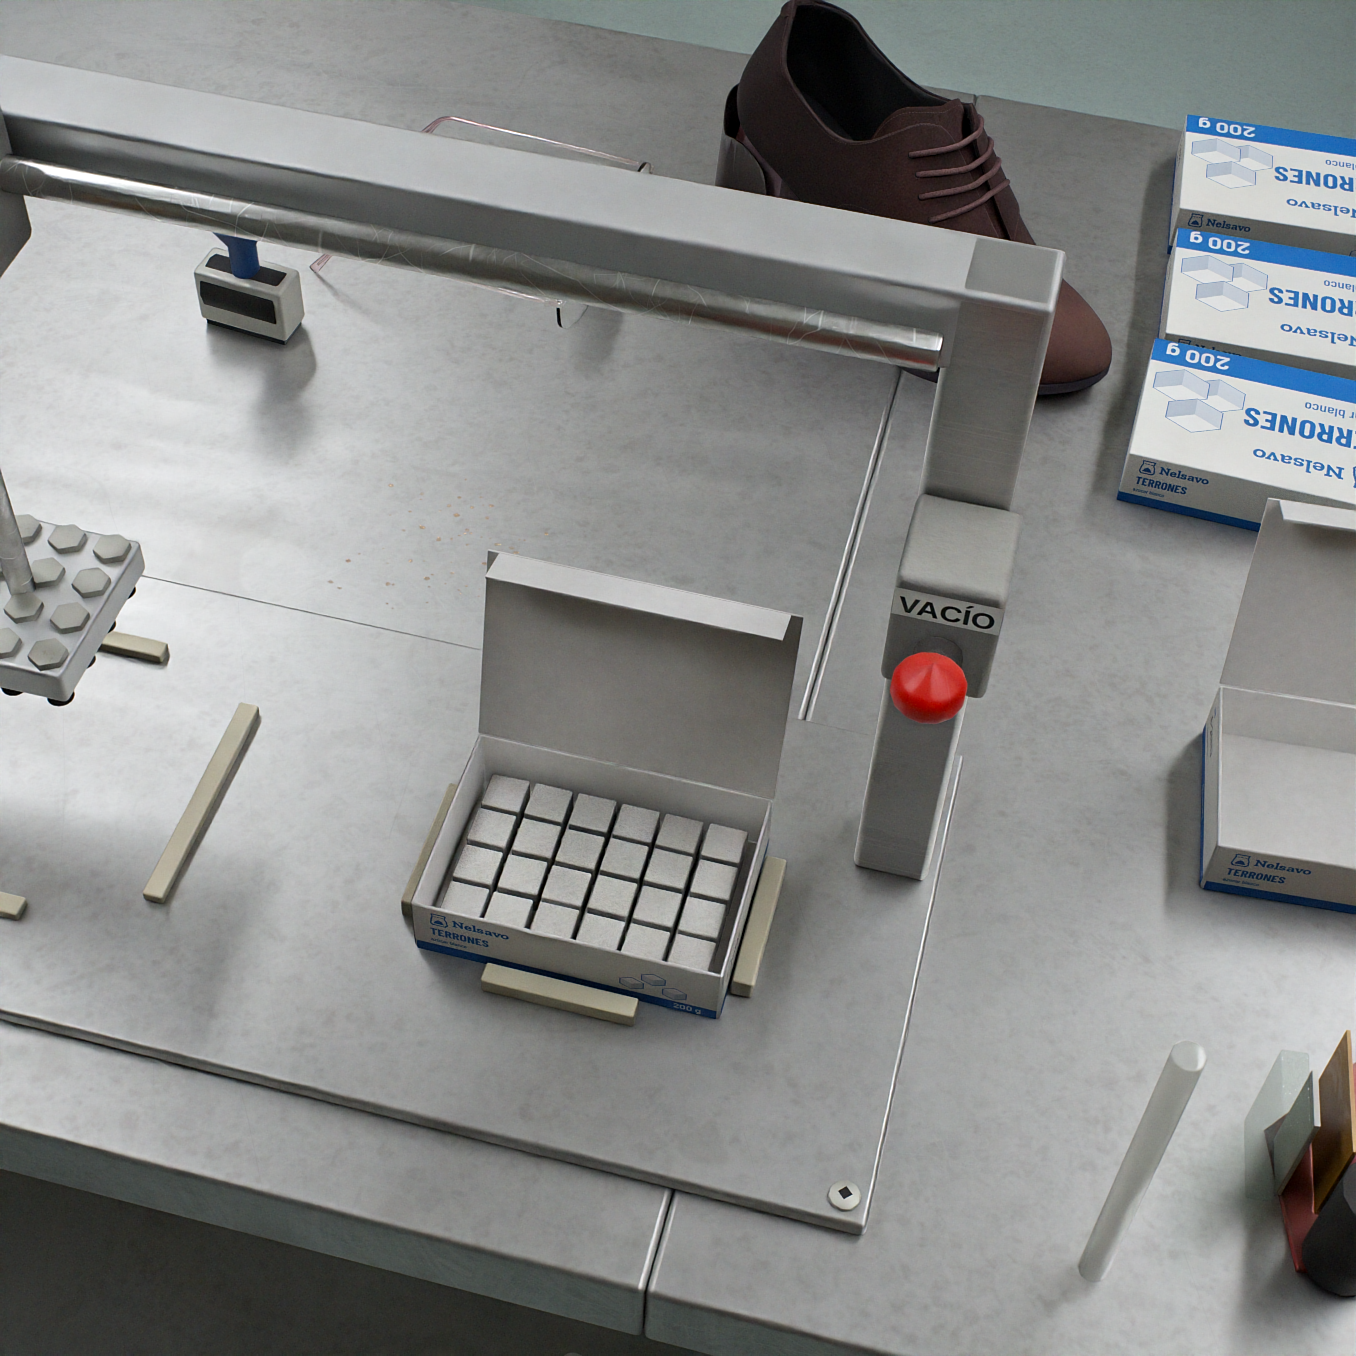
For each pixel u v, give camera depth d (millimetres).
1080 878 826
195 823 811
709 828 806
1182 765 866
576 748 806
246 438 972
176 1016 761
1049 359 990
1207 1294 714
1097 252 1088
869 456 980
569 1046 759
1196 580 936
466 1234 718
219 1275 1361
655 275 615
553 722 801
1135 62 2715
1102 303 1061
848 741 857
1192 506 956
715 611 745
